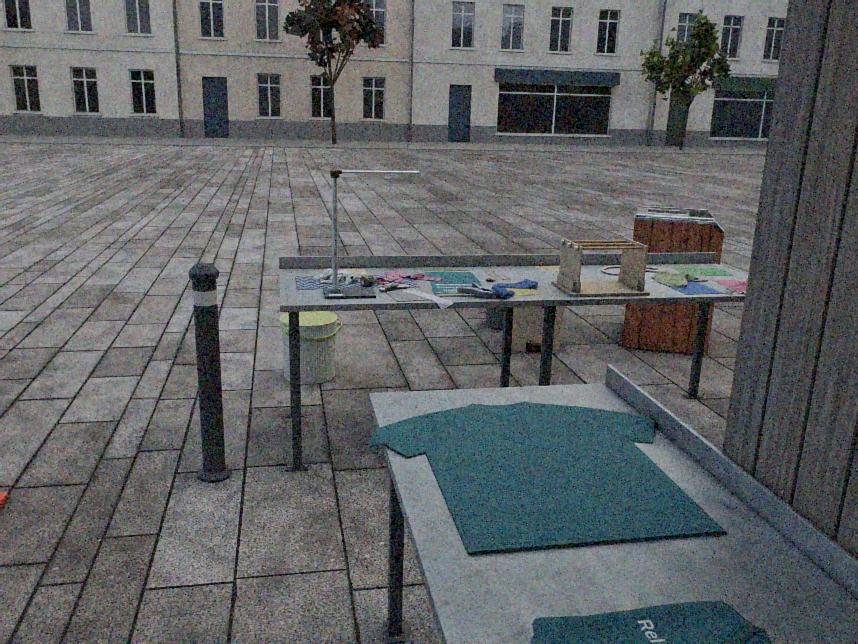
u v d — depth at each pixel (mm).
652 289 3555
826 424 1392
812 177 1413
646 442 1898
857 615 1262
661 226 4982
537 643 1114
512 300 3282
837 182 1350
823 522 1407
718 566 1389
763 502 1557
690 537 1481
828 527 1394
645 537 1465
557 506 1575
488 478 1687
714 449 1733
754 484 1585
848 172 1324
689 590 1317
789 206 1478
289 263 3792
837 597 1308
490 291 3332
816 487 1423
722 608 1177
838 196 1348
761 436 1584
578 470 1735
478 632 1197
